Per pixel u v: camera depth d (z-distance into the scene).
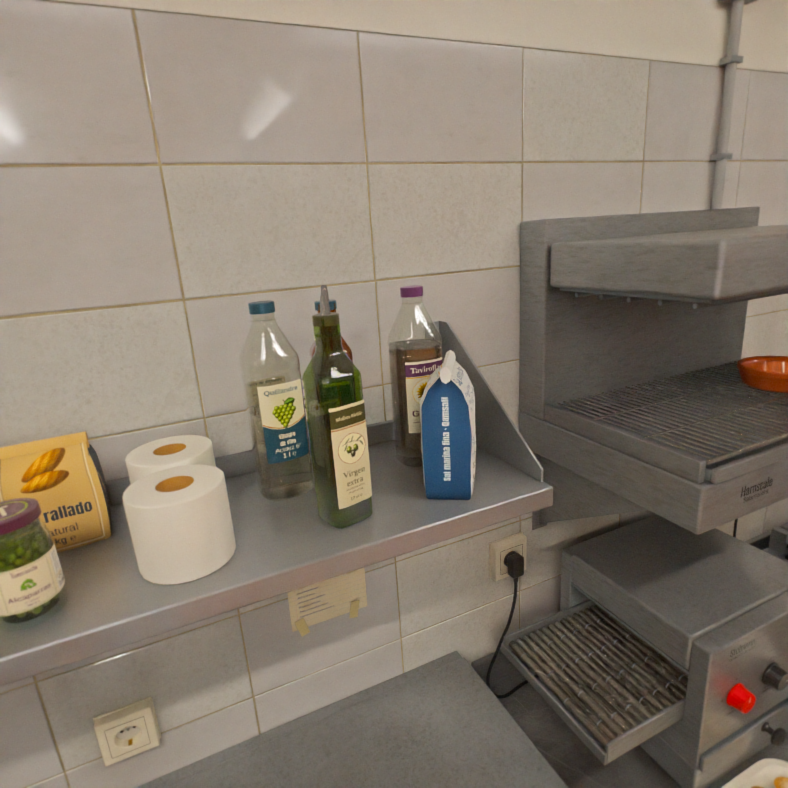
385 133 0.820
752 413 0.951
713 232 0.885
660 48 1.004
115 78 0.660
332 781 0.870
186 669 0.888
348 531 0.653
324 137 0.783
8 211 0.646
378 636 1.046
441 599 1.094
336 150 0.795
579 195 1.004
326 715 1.005
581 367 1.006
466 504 0.699
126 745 0.856
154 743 0.871
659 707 0.911
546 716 1.117
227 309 0.781
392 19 0.785
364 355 0.892
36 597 0.514
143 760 0.893
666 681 0.957
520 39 0.879
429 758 0.897
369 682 1.064
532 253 0.938
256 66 0.723
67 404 0.721
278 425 0.709
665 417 0.960
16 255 0.659
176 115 0.697
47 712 0.807
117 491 0.761
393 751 0.914
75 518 0.646
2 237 0.649
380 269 0.868
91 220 0.684
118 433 0.759
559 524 1.192
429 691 1.029
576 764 1.013
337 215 0.818
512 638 1.079
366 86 0.791
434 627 1.104
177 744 0.913
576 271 0.856
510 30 0.867
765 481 0.771
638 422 0.871
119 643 0.524
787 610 0.915
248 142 0.741
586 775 0.992
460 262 0.928
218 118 0.718
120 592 0.565
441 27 0.818
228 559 0.606
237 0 0.696
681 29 1.015
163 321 0.748
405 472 0.806
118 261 0.708
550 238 0.906
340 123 0.788
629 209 1.064
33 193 0.652
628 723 0.890
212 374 0.794
